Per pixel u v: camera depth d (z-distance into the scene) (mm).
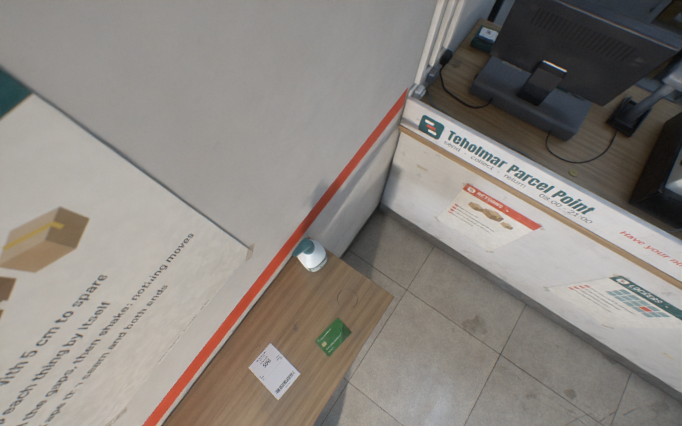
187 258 421
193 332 588
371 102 702
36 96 184
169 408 722
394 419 1572
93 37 193
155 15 216
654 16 1735
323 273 846
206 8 244
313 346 786
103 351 381
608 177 978
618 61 768
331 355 778
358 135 759
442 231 1629
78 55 191
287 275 847
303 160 566
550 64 889
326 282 838
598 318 1368
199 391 761
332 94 514
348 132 686
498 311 1726
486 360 1647
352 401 1603
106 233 284
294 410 741
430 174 1254
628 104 1042
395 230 1895
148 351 477
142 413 601
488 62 1069
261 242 620
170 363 579
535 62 913
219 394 757
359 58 523
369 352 1677
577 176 982
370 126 801
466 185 1163
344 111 599
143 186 289
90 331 341
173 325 497
